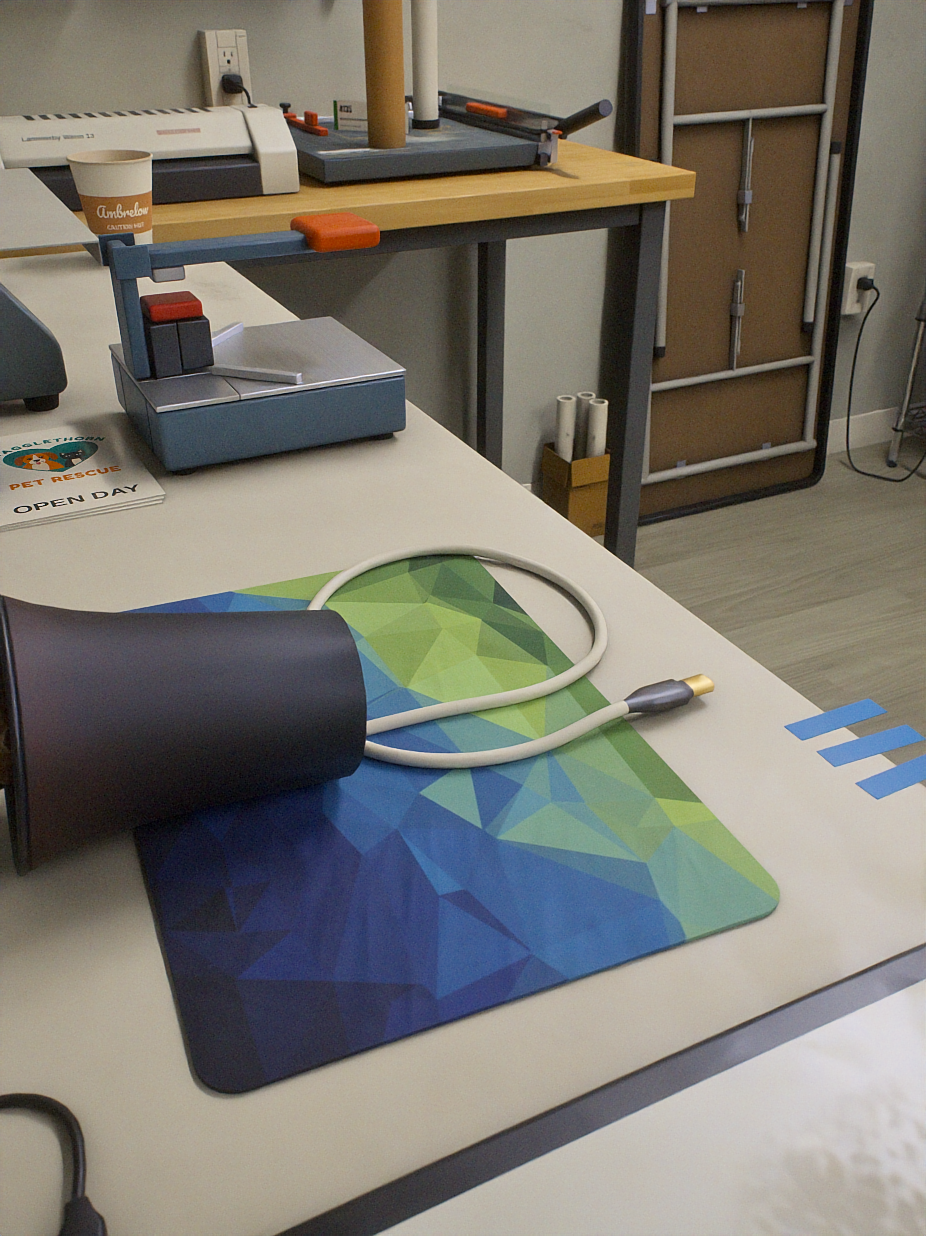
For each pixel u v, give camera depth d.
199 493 0.737
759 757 0.494
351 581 0.629
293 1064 0.356
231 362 0.805
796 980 0.387
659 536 2.706
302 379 0.773
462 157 1.748
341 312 2.332
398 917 0.409
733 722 0.516
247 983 0.384
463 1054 0.361
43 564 0.651
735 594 2.460
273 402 0.759
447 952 0.395
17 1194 0.323
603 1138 0.325
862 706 0.526
